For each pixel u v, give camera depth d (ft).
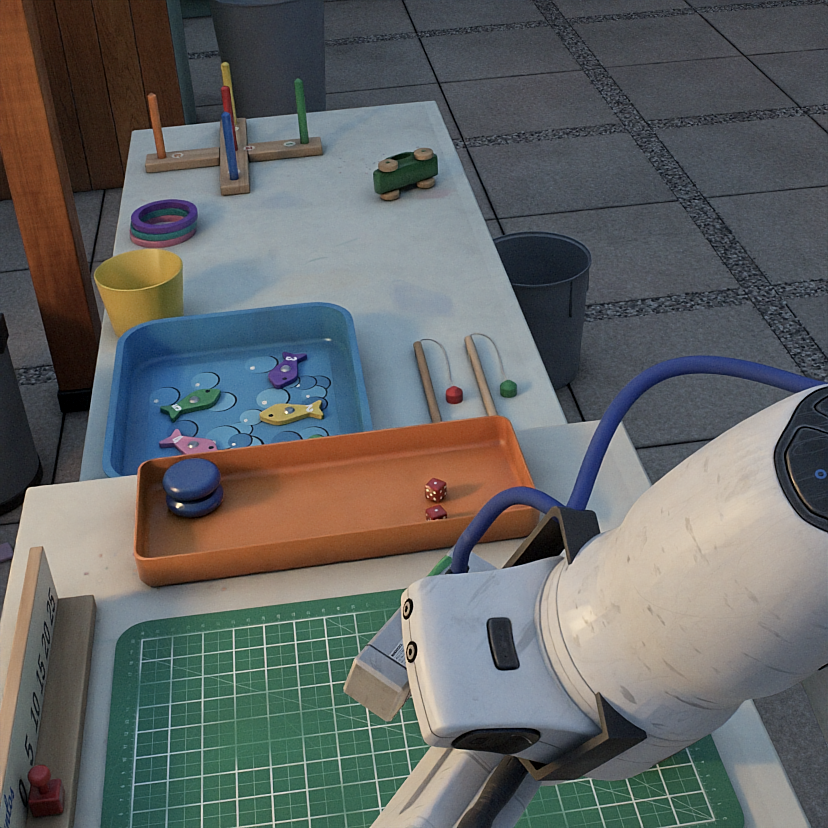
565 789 2.945
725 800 2.892
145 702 3.239
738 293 9.716
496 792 1.598
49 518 3.912
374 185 6.882
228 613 3.501
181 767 3.057
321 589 3.581
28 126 7.652
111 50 11.229
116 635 3.467
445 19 15.772
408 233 6.587
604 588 1.509
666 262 10.181
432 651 1.551
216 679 3.295
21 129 7.657
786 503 1.292
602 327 9.392
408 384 5.397
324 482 3.977
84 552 3.768
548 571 1.649
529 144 12.325
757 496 1.313
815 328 9.225
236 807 2.950
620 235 10.615
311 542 3.601
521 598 1.616
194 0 16.313
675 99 13.125
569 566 1.593
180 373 5.539
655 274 10.024
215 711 3.203
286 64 11.954
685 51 14.360
